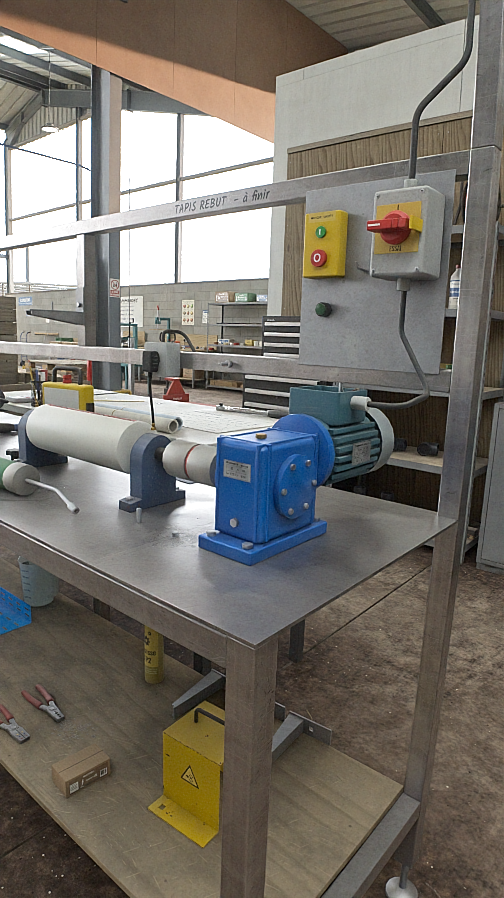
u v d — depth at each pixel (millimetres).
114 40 6517
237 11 7924
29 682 1413
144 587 678
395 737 1682
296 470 789
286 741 1208
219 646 593
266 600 656
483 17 842
